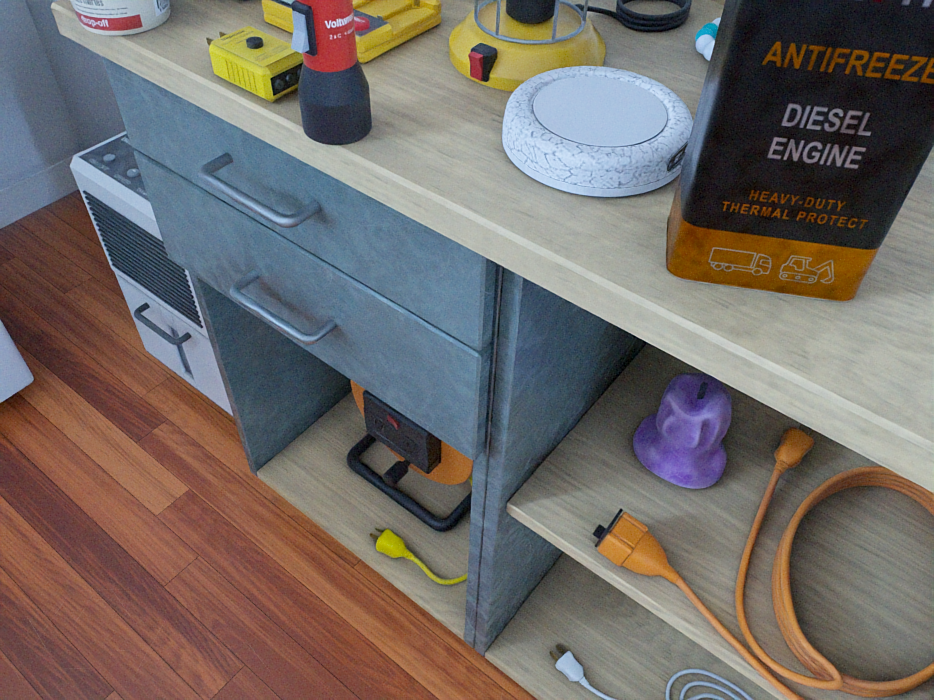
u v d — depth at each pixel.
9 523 1.293
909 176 0.382
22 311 1.633
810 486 0.822
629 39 0.664
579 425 0.871
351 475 1.245
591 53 0.608
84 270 1.725
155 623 1.183
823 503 0.808
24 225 1.828
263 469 1.249
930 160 0.546
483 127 0.562
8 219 1.821
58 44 1.652
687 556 0.763
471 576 0.935
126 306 1.650
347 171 0.547
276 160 0.645
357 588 1.229
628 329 0.460
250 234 0.749
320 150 0.553
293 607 1.205
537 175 0.512
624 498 0.807
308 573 1.244
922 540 0.781
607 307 0.460
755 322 0.431
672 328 0.437
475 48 0.588
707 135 0.391
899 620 0.723
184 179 0.776
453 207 0.499
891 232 0.489
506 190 0.510
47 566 1.242
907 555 0.769
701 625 0.715
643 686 1.029
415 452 1.107
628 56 0.643
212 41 0.581
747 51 0.354
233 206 0.738
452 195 0.505
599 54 0.615
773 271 0.436
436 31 0.666
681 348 0.442
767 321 0.431
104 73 1.595
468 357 0.631
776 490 0.818
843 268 0.426
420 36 0.659
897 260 0.470
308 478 1.239
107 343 1.576
